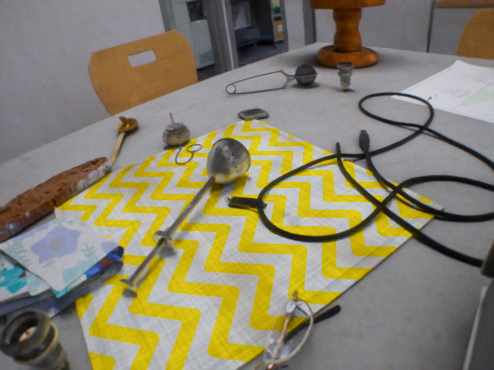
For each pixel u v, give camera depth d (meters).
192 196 0.354
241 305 0.229
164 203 0.349
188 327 0.219
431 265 0.236
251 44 4.914
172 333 0.216
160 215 0.332
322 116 0.496
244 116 0.513
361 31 2.364
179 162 0.417
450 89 0.538
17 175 0.473
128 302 0.242
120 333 0.219
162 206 0.345
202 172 0.394
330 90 0.593
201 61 3.995
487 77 0.573
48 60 1.435
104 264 0.258
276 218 0.305
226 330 0.213
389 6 2.120
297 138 0.437
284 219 0.302
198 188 0.365
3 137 1.410
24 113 1.441
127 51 1.064
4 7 1.246
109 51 1.028
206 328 0.216
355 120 0.470
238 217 0.314
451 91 0.529
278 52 4.369
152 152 0.467
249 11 4.594
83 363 0.204
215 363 0.194
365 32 2.345
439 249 0.245
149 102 0.679
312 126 0.470
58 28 1.415
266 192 0.342
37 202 0.364
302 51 0.905
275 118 0.511
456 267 0.231
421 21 2.021
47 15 1.364
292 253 0.265
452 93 0.521
